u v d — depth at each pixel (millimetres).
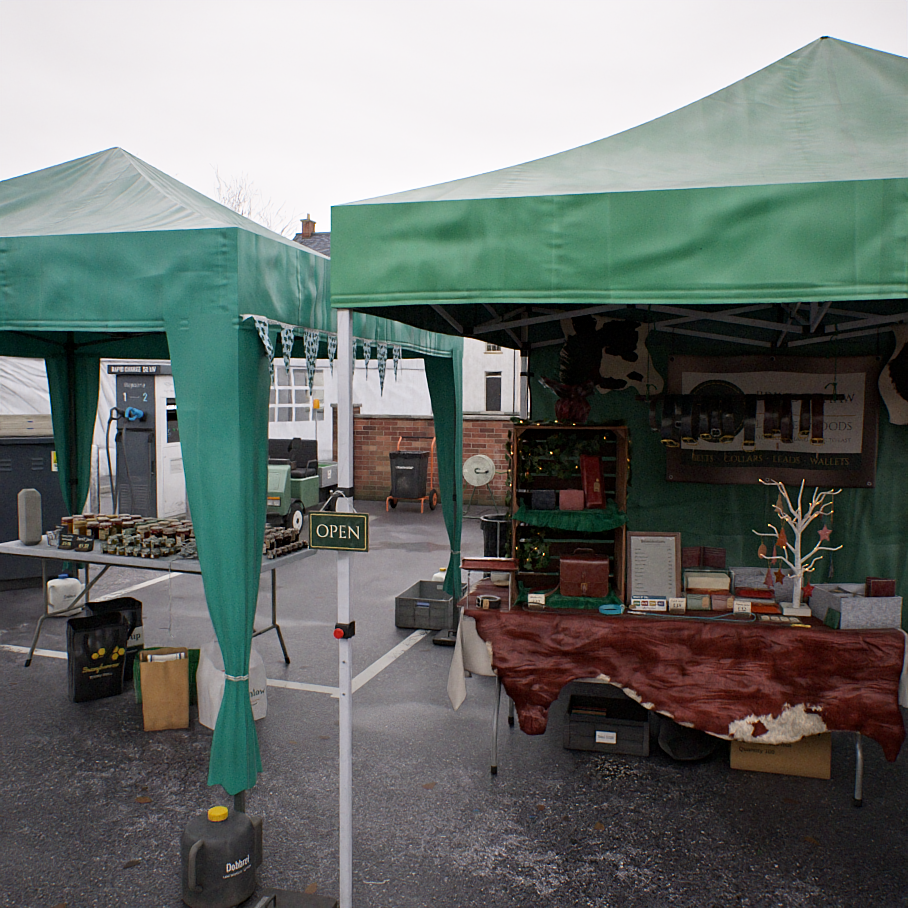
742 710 3675
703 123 3147
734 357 5113
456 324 3897
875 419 4956
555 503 4254
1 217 4183
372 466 13352
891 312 4961
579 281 2423
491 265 2477
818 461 5050
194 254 2986
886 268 2218
